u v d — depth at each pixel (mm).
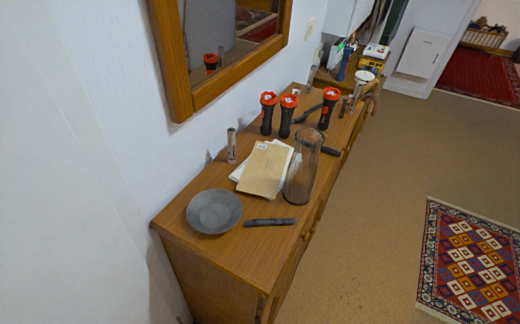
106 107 447
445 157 2288
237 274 567
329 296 1408
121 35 423
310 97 1113
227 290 704
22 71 306
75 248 466
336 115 1025
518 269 1570
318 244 1625
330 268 1519
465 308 1396
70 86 370
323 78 1471
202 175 761
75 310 522
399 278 1498
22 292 408
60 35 338
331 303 1383
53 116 354
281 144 859
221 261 581
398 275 1510
